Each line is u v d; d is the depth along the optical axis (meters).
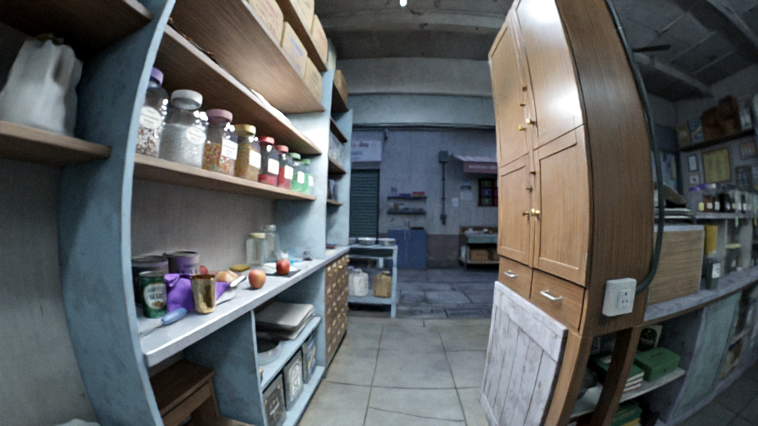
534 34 0.832
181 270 0.729
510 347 1.081
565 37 0.629
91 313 0.365
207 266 1.052
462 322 2.710
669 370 0.625
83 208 0.373
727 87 1.206
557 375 0.670
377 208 6.394
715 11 0.620
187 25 0.730
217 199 1.130
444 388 1.532
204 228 1.040
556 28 0.663
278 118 1.048
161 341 0.428
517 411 0.862
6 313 0.207
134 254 0.666
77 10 0.242
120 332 0.350
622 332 0.616
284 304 1.606
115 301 0.352
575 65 0.625
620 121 0.600
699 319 0.587
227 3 0.667
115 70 0.376
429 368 1.806
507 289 1.209
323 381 1.621
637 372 0.668
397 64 2.775
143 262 0.584
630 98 0.595
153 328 0.474
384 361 1.929
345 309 2.320
